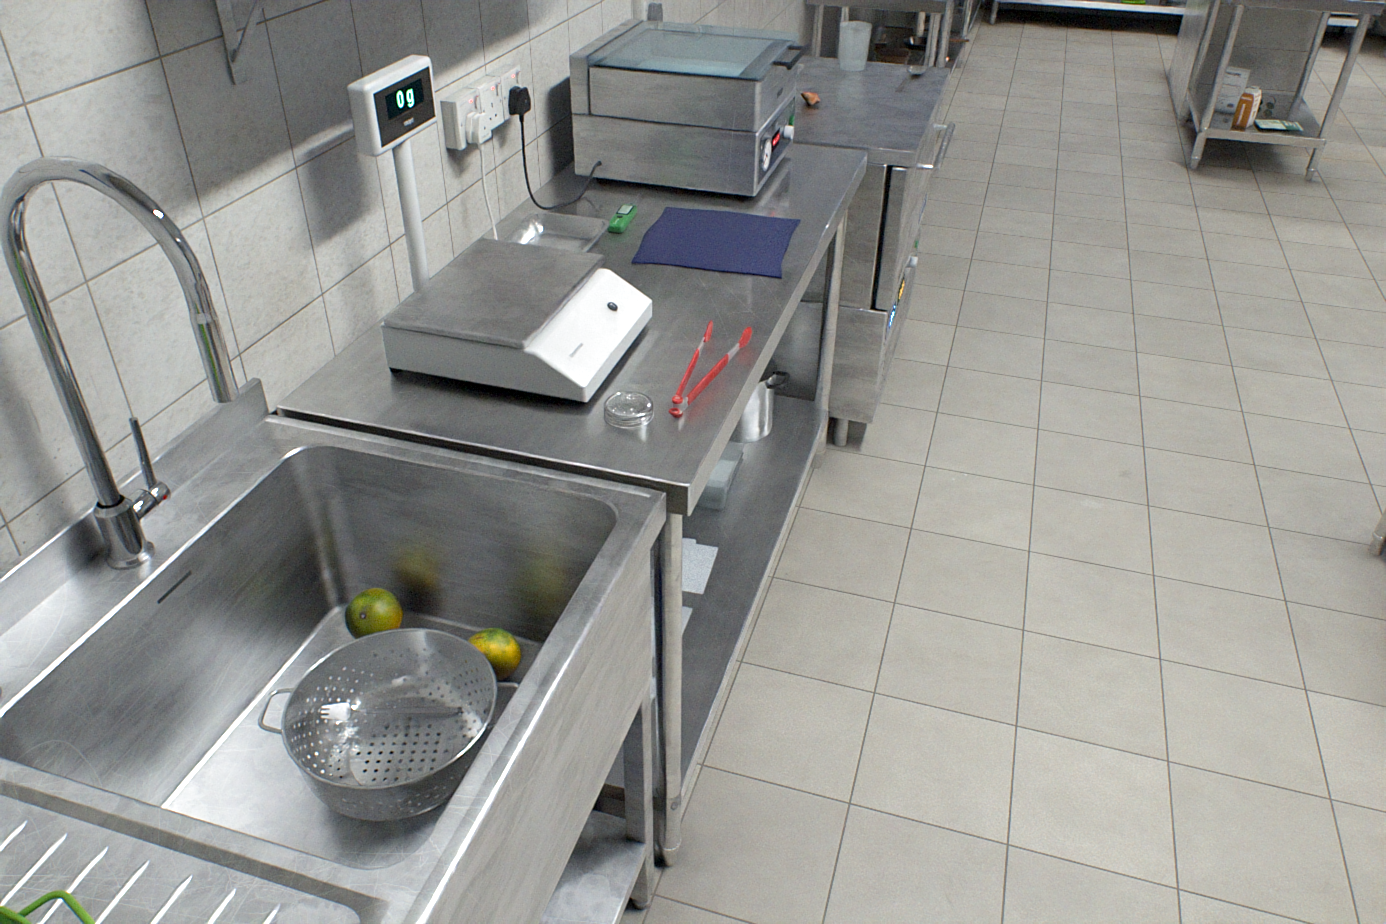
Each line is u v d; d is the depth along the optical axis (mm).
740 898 1877
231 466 1415
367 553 1553
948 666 2349
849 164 2425
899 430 3143
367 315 1751
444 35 1826
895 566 2630
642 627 1406
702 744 1947
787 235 2070
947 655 2377
